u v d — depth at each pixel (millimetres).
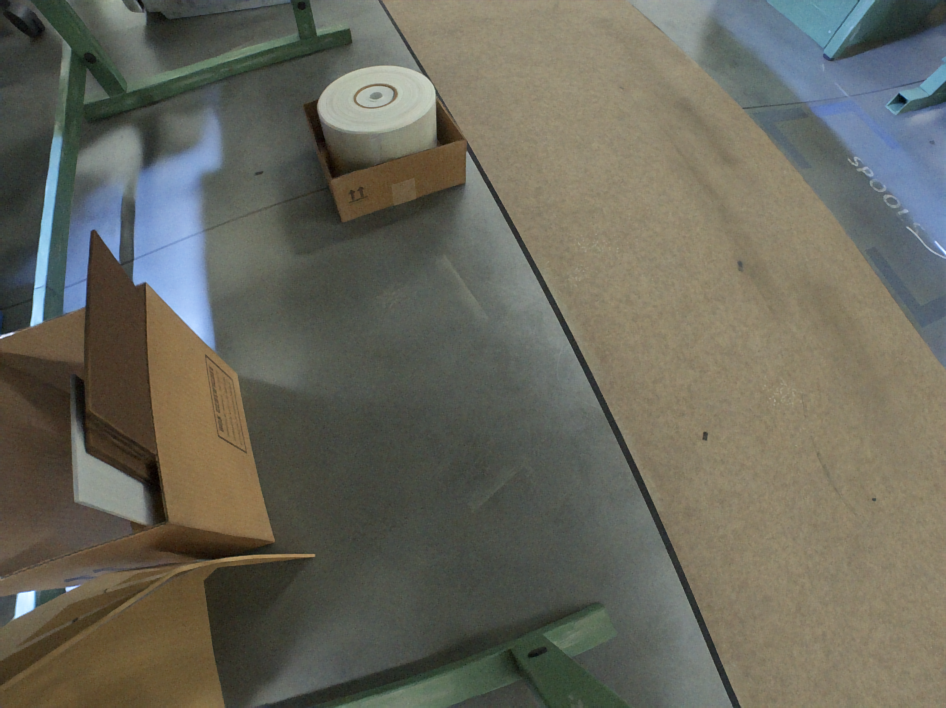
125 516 360
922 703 589
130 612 441
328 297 839
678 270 894
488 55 1165
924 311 909
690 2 1434
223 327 806
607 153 1018
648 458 742
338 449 731
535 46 1198
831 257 946
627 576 671
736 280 895
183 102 1076
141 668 431
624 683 603
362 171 813
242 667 585
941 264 976
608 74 1159
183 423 500
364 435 742
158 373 472
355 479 714
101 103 1017
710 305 866
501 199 941
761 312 868
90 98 1011
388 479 717
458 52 1166
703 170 1022
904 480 735
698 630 636
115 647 404
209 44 1197
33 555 451
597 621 599
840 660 609
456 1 1304
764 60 1300
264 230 896
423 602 646
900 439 769
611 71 1167
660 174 1002
